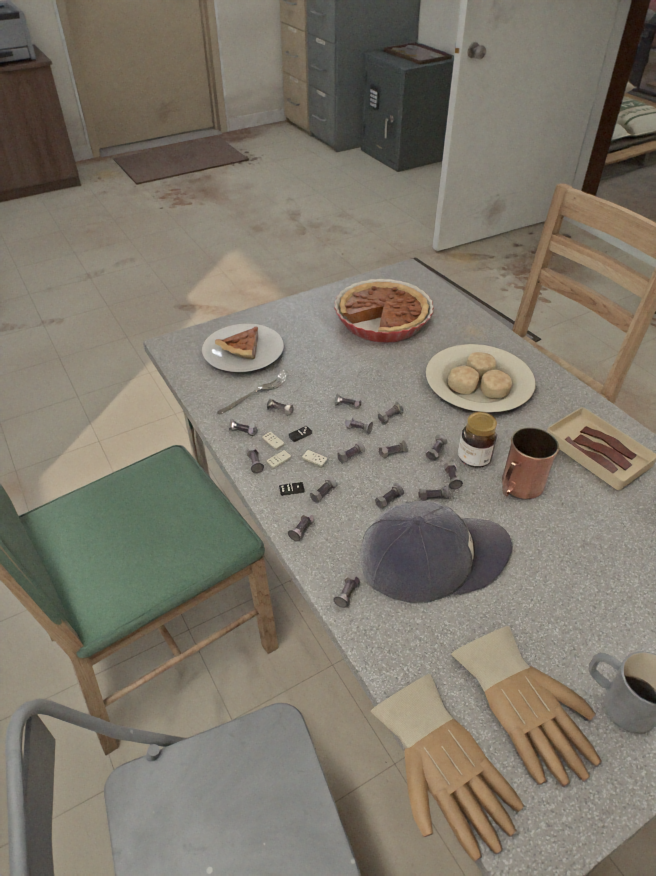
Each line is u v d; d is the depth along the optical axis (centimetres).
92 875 145.4
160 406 261.7
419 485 129.7
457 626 107.1
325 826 112.1
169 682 178.2
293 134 485.8
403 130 416.1
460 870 146.0
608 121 369.5
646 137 446.1
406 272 190.2
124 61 437.8
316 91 451.3
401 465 133.7
